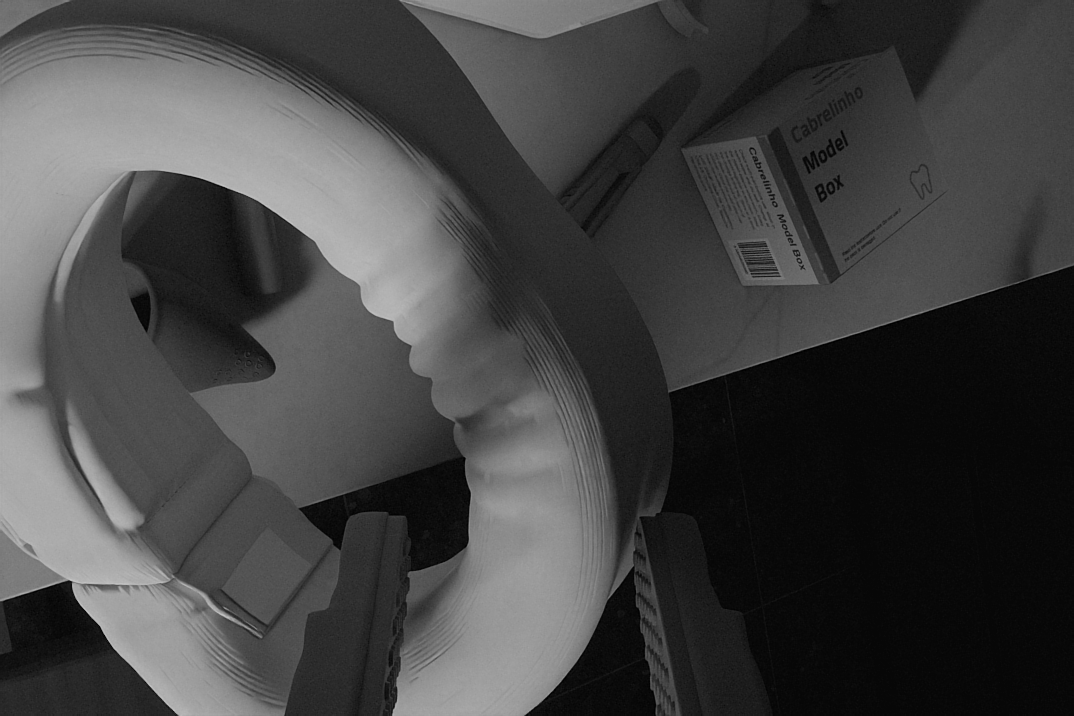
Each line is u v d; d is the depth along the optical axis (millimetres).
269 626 265
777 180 565
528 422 224
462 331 223
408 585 247
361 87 214
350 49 222
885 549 1872
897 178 597
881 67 589
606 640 1768
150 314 476
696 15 607
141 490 261
